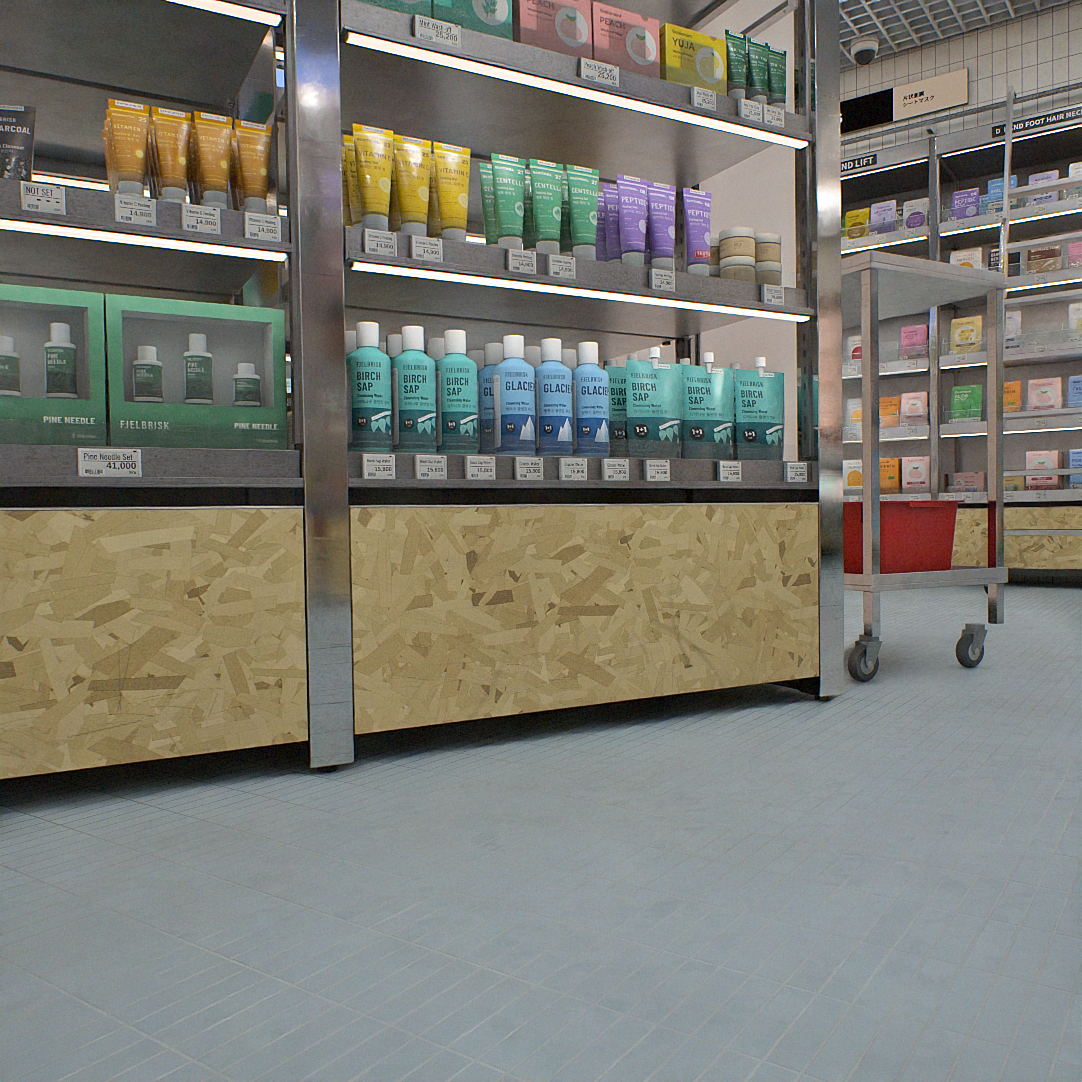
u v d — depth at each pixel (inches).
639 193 61.42
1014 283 167.25
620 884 34.69
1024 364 180.03
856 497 184.00
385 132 53.40
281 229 49.49
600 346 83.33
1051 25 162.12
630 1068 23.06
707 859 37.09
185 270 56.40
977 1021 24.95
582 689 58.04
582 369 60.10
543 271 56.99
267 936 30.78
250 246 48.15
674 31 61.78
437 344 58.45
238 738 48.24
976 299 180.34
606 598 58.78
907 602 144.15
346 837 40.36
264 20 48.80
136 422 46.73
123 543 45.51
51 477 44.00
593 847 38.65
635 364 62.32
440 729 61.07
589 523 58.10
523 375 57.45
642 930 30.78
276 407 49.97
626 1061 23.36
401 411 54.33
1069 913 31.57
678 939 30.08
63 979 28.07
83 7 49.88
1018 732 57.70
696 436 64.27
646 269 60.58
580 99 61.73
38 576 43.80
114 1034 24.98
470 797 45.92
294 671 49.55
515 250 55.55
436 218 56.65
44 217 43.70
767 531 64.99
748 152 71.15
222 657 47.80
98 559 45.00
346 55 55.44
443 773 50.38
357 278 58.87
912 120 175.68
